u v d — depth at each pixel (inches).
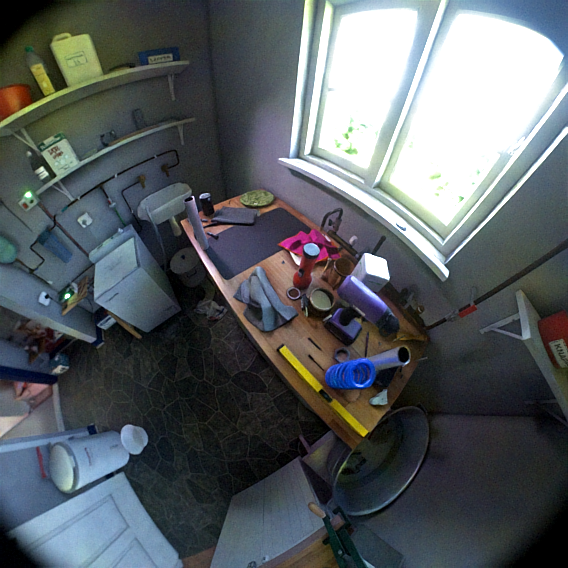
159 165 34.64
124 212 36.61
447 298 16.17
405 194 18.04
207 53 15.84
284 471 27.54
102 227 33.51
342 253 28.67
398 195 19.08
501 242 7.67
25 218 12.85
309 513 11.86
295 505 14.69
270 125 23.81
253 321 21.59
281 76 14.33
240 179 45.16
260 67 14.62
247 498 21.14
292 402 44.28
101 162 21.89
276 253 27.64
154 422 35.34
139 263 33.38
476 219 10.15
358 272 17.76
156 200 41.83
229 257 26.70
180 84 19.72
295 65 11.72
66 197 19.74
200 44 13.21
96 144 17.97
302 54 10.06
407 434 21.78
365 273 15.81
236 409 42.07
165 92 19.44
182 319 55.59
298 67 11.79
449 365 18.46
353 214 23.92
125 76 9.83
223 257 26.65
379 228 21.39
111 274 30.45
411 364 18.82
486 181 7.90
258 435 38.12
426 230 16.79
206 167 45.69
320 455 24.40
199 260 57.69
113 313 34.49
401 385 17.32
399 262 21.28
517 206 5.10
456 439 13.77
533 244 4.80
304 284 23.29
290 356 17.86
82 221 25.97
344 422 15.29
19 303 14.06
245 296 22.17
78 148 15.29
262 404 43.55
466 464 8.59
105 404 33.75
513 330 8.16
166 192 42.40
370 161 19.21
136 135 20.56
